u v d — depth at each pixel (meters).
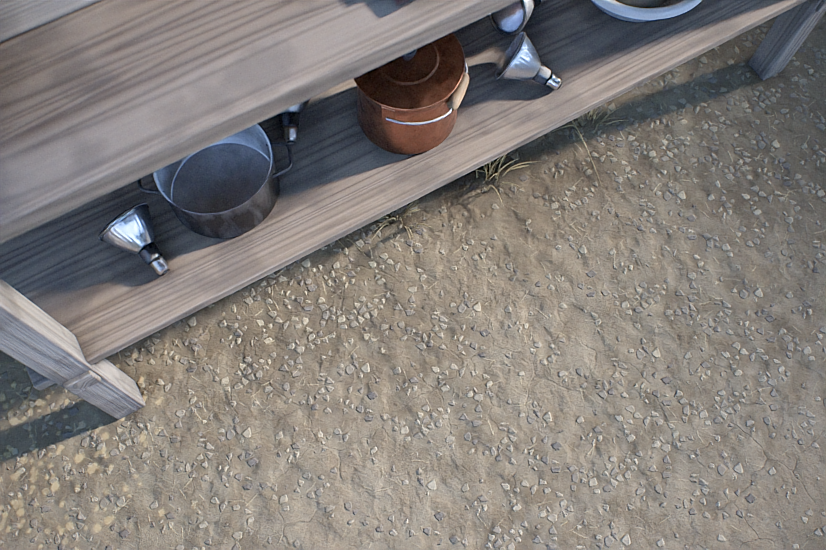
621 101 1.826
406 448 1.530
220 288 1.317
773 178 1.750
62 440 1.536
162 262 1.307
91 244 1.347
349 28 0.894
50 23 0.897
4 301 1.015
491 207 1.724
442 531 1.473
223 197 1.377
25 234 1.354
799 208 1.722
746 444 1.532
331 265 1.673
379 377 1.583
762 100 1.826
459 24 0.926
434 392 1.571
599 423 1.548
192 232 1.355
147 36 0.890
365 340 1.611
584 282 1.658
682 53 1.493
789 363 1.593
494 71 1.479
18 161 0.830
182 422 1.549
